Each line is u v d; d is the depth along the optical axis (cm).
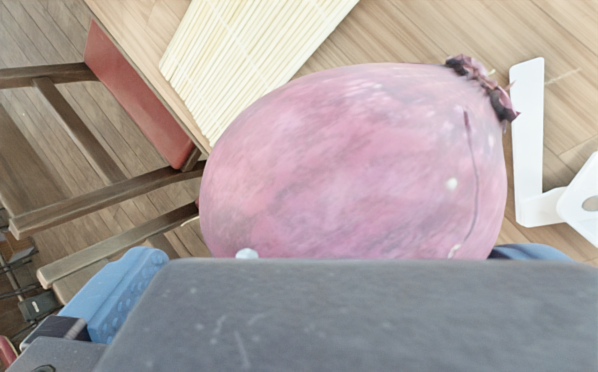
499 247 7.2
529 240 18.6
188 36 27.6
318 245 6.0
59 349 5.3
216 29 25.9
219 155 7.5
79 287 52.5
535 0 15.5
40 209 54.2
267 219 6.4
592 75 15.2
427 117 5.5
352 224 5.6
